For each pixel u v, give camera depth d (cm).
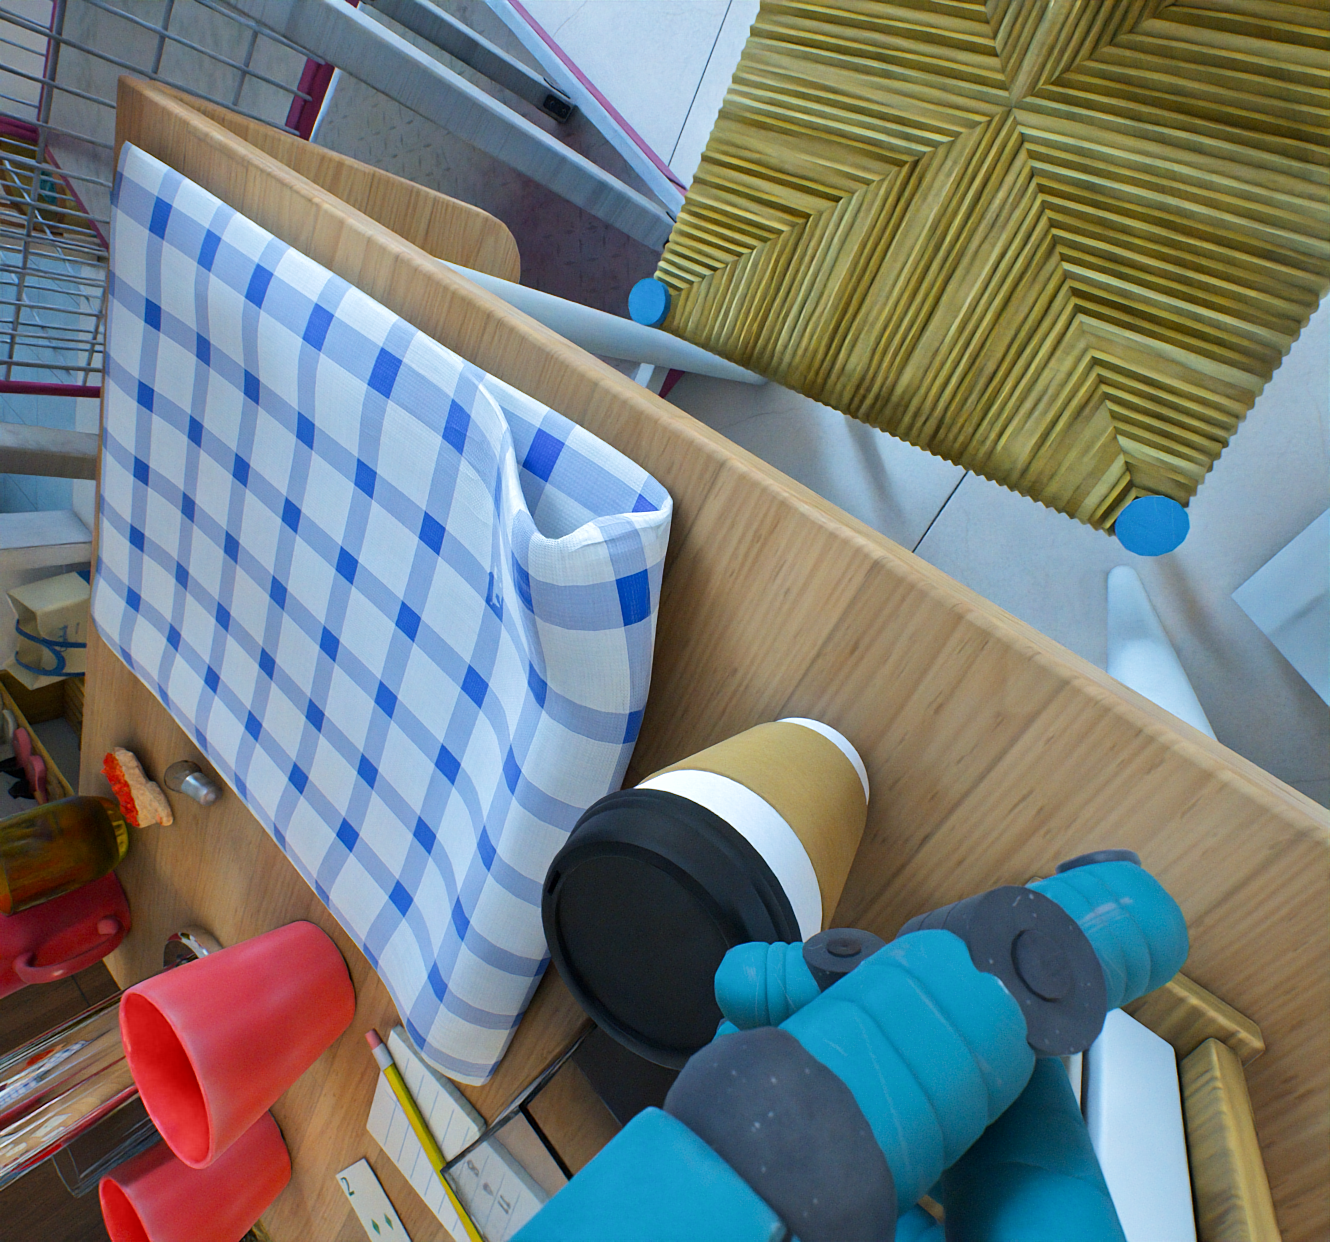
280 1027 39.7
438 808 34.1
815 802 18.2
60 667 222.9
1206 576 76.8
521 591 22.3
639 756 28.3
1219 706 78.3
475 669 30.9
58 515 239.3
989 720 20.8
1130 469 41.7
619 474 25.8
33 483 259.8
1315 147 35.1
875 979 7.3
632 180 88.9
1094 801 19.6
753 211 51.1
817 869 16.5
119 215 39.0
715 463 24.1
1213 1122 16.1
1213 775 18.0
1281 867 17.6
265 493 37.5
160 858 58.7
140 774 55.1
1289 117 35.5
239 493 39.0
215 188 37.0
